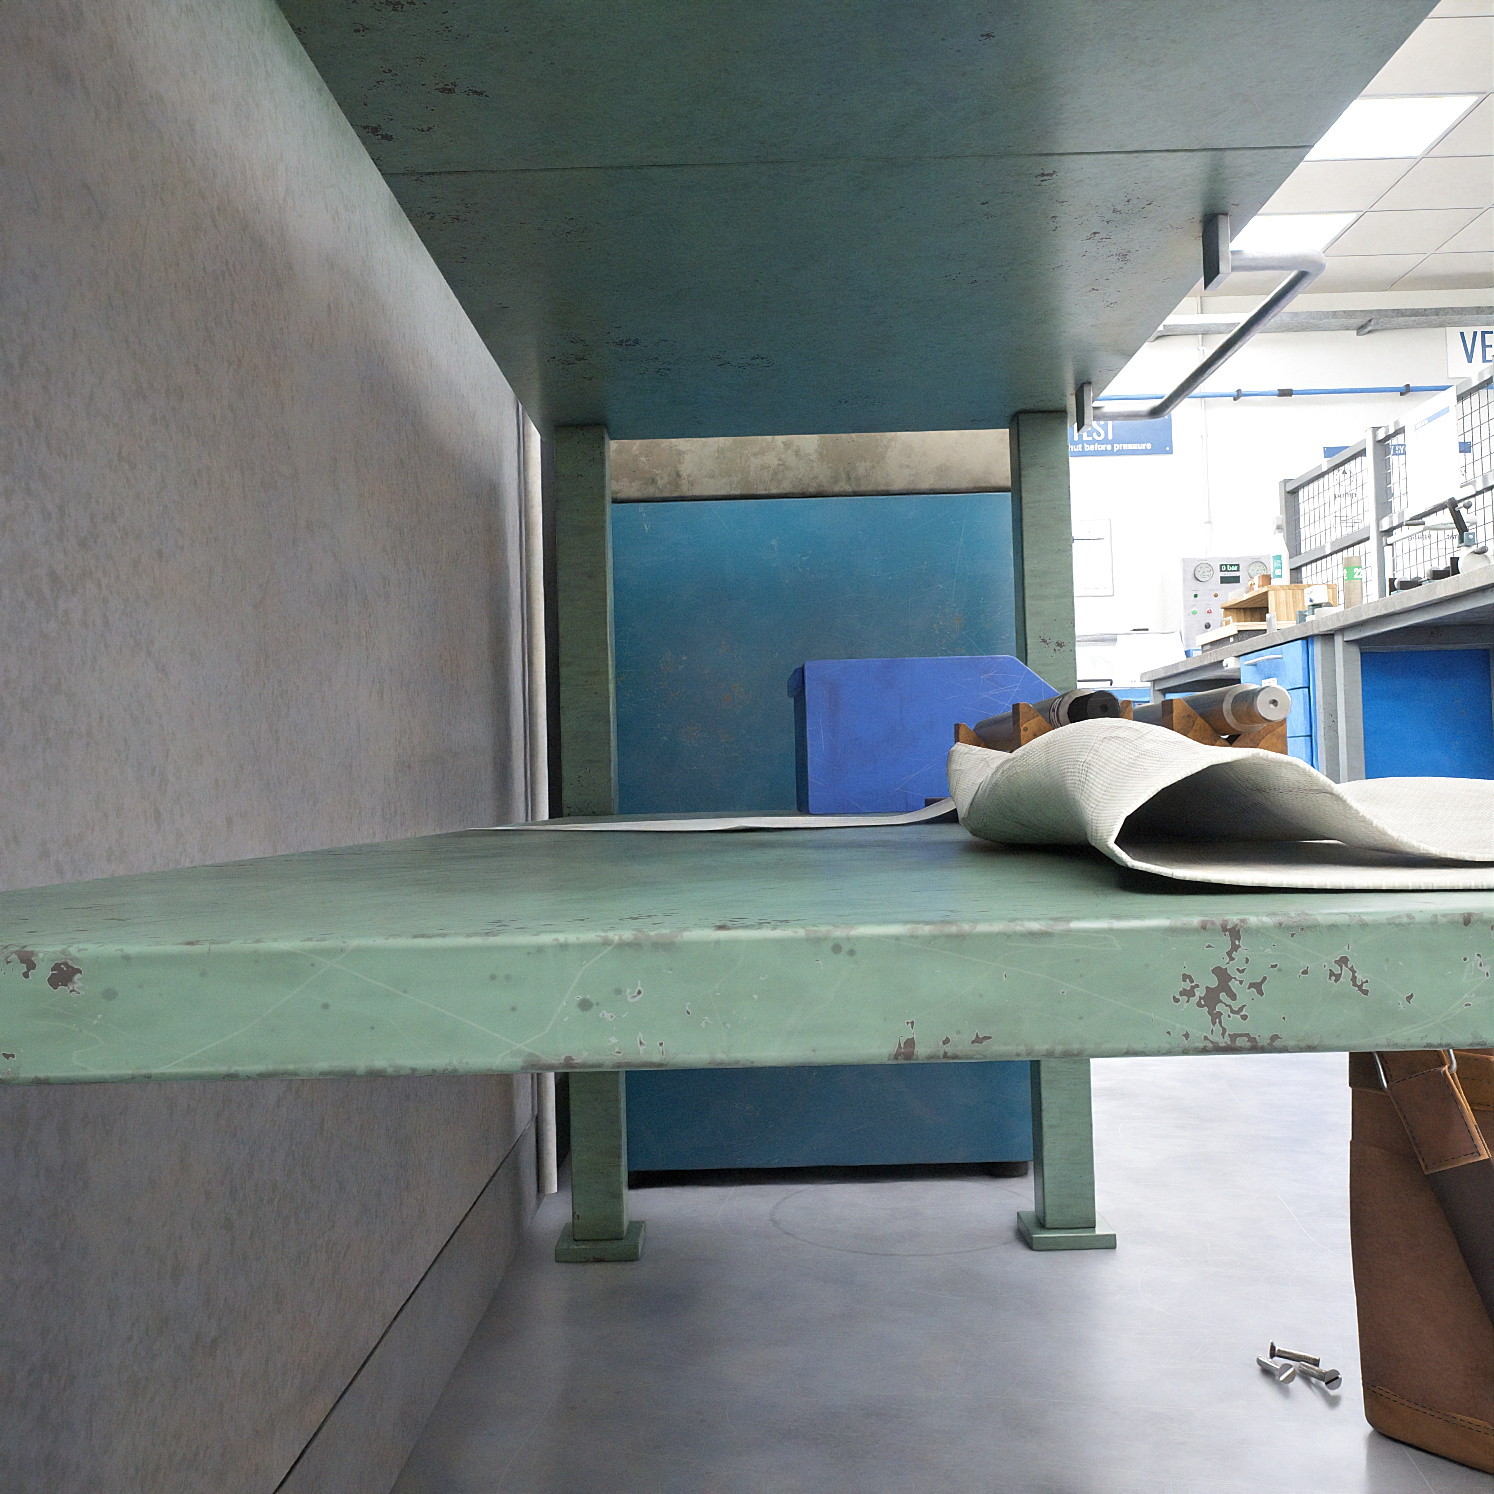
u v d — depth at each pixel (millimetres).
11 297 489
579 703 1392
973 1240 1394
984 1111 1604
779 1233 1432
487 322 1094
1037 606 1391
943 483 1622
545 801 1544
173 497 622
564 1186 1627
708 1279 1303
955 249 971
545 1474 936
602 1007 203
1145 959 202
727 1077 1607
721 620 1624
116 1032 203
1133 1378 1061
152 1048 203
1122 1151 1714
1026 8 672
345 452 890
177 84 639
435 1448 978
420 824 1061
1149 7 674
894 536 1626
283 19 792
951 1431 982
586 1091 1380
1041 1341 1137
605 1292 1276
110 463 562
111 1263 544
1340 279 8032
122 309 576
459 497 1236
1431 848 254
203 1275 632
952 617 1622
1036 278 1031
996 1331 1160
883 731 1122
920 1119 1604
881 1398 1038
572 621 1395
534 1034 203
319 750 821
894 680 1123
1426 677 4131
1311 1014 202
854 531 1626
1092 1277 1280
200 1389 625
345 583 882
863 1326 1178
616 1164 1377
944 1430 984
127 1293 557
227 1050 203
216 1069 203
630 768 1620
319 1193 798
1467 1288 905
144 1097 577
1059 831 371
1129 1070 2193
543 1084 1530
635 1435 989
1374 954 202
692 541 1627
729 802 1617
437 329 1166
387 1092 948
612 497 1625
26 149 502
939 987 202
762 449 1625
